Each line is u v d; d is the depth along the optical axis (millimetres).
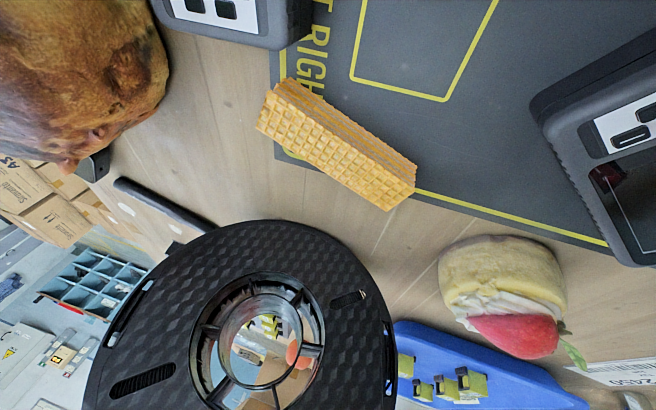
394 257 229
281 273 198
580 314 208
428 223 185
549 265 156
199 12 96
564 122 87
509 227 165
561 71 99
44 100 101
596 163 93
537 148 122
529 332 139
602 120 83
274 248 212
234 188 225
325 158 136
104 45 110
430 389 476
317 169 176
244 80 145
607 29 87
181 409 137
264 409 754
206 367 188
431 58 108
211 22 99
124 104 128
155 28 133
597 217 109
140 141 217
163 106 179
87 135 123
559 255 169
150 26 129
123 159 246
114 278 3527
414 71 114
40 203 1545
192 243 203
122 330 158
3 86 91
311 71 128
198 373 162
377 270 255
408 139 139
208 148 197
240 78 145
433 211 175
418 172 152
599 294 185
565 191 133
